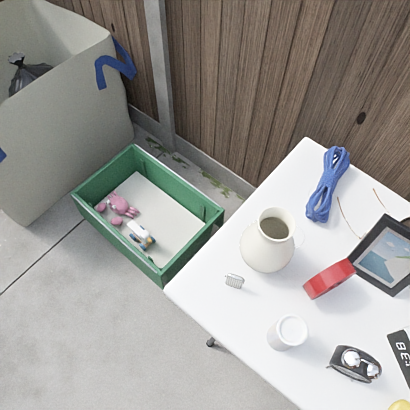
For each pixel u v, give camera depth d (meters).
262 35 1.005
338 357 0.637
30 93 1.257
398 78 0.796
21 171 1.434
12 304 1.492
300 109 1.118
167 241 1.511
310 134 1.166
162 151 1.978
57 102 1.374
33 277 1.566
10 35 1.834
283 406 1.279
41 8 1.734
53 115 1.391
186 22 1.189
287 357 0.717
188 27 1.201
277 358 0.717
